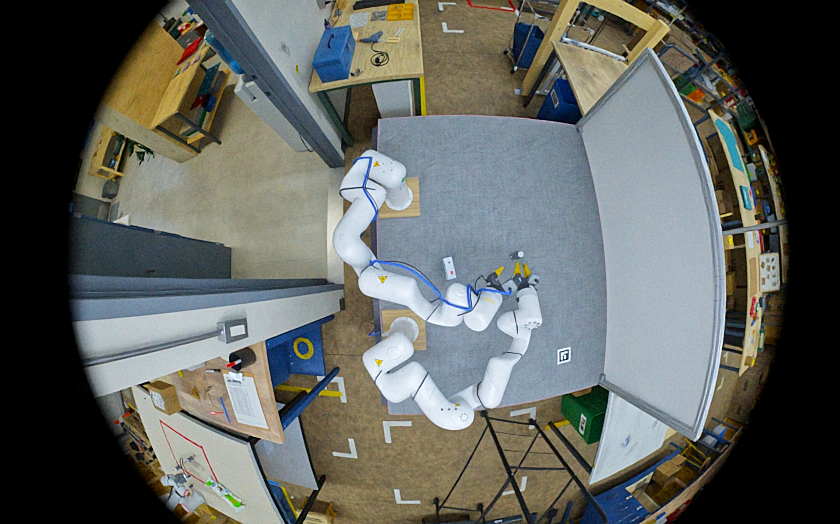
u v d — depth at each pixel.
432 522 1.568
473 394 0.732
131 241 0.764
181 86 1.171
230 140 1.939
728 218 1.594
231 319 0.623
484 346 0.997
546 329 1.001
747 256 1.060
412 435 1.688
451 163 1.070
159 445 0.795
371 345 1.761
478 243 1.037
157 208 1.883
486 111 1.939
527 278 0.846
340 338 1.765
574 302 1.011
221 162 1.916
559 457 1.109
